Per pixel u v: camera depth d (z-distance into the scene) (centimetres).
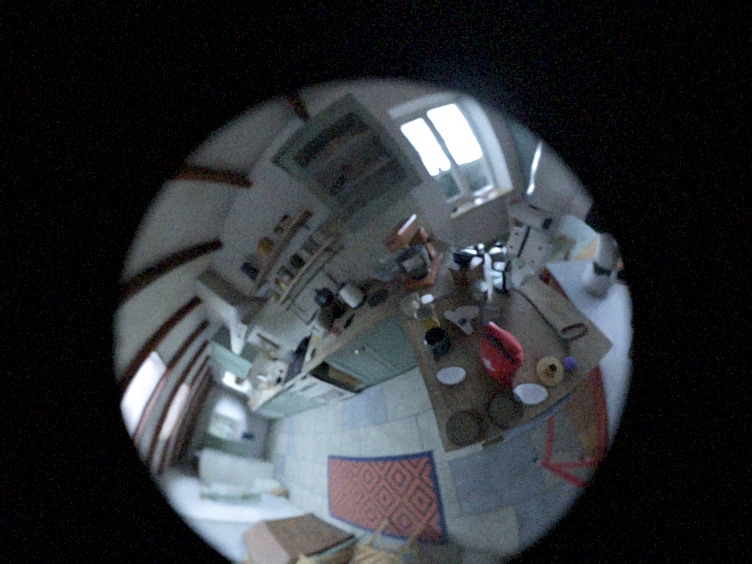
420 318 54.3
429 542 33.6
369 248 101.4
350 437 147.1
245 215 58.2
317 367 138.8
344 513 82.5
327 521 80.7
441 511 50.1
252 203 53.6
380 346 109.2
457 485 58.8
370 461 113.4
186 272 45.5
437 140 38.2
